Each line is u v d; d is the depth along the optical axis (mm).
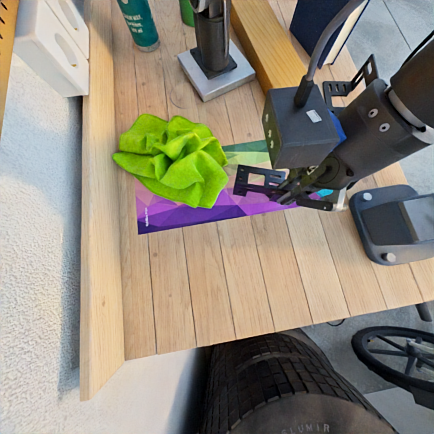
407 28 1648
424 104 110
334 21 87
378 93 126
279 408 391
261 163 338
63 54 267
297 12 383
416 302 281
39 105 241
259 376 485
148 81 387
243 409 410
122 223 313
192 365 743
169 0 446
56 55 233
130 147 326
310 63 105
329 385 438
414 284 287
